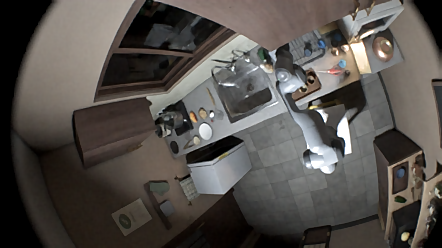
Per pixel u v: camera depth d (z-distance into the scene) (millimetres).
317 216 2239
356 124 1694
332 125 1200
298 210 2406
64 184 940
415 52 439
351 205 1890
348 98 1685
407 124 934
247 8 330
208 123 1771
